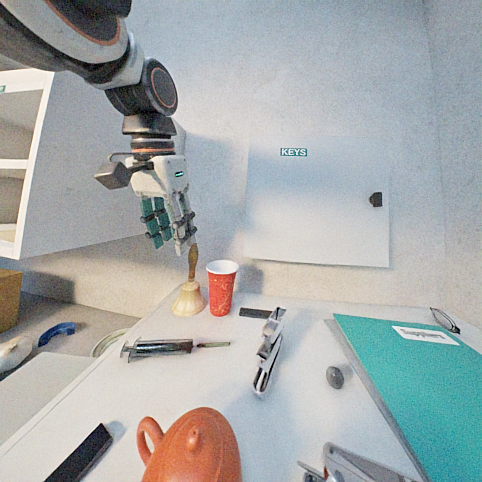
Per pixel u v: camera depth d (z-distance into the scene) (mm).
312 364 217
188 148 489
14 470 106
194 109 501
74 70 128
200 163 480
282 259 343
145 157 199
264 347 205
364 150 345
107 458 118
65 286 494
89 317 425
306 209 348
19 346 279
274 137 372
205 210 463
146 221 253
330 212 341
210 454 94
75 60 120
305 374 202
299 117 459
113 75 141
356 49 460
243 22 515
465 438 129
